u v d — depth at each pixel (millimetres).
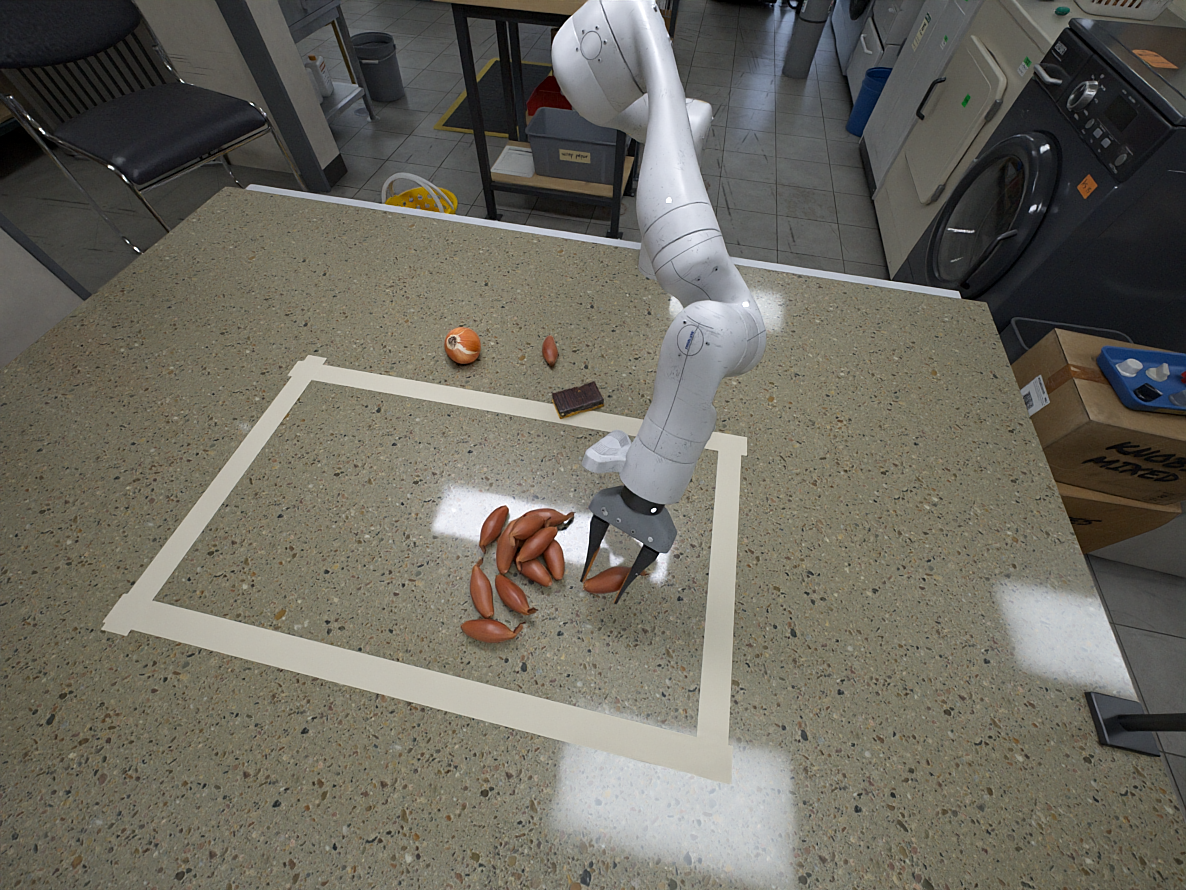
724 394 856
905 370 900
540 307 973
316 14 2382
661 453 454
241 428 789
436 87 3279
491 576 662
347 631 617
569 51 431
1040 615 651
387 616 628
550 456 773
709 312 383
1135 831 523
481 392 844
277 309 950
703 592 657
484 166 2178
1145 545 1371
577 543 692
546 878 489
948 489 758
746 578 669
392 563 668
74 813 508
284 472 745
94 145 1663
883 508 736
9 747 539
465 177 2633
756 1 4444
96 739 545
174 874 483
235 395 827
